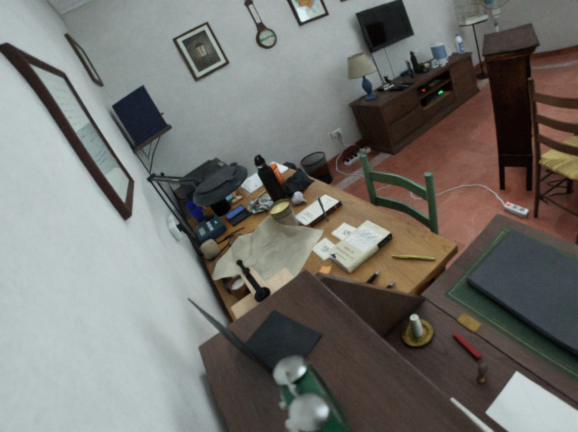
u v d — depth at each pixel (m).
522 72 1.311
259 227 1.189
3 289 0.181
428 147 2.736
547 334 0.494
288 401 0.258
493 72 1.411
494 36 1.579
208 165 2.092
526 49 1.207
